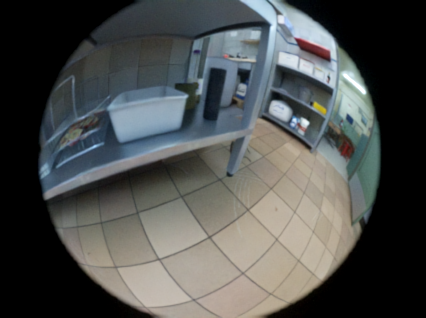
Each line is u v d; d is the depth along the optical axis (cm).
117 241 21.9
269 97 137.2
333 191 53.7
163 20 16.2
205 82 134.2
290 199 49.0
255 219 40.1
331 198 47.7
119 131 21.0
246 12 10.1
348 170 86.1
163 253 25.1
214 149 73.8
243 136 40.9
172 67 56.9
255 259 25.9
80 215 19.3
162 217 36.0
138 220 32.2
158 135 28.3
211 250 29.1
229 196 48.4
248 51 145.9
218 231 35.6
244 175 59.7
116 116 18.3
